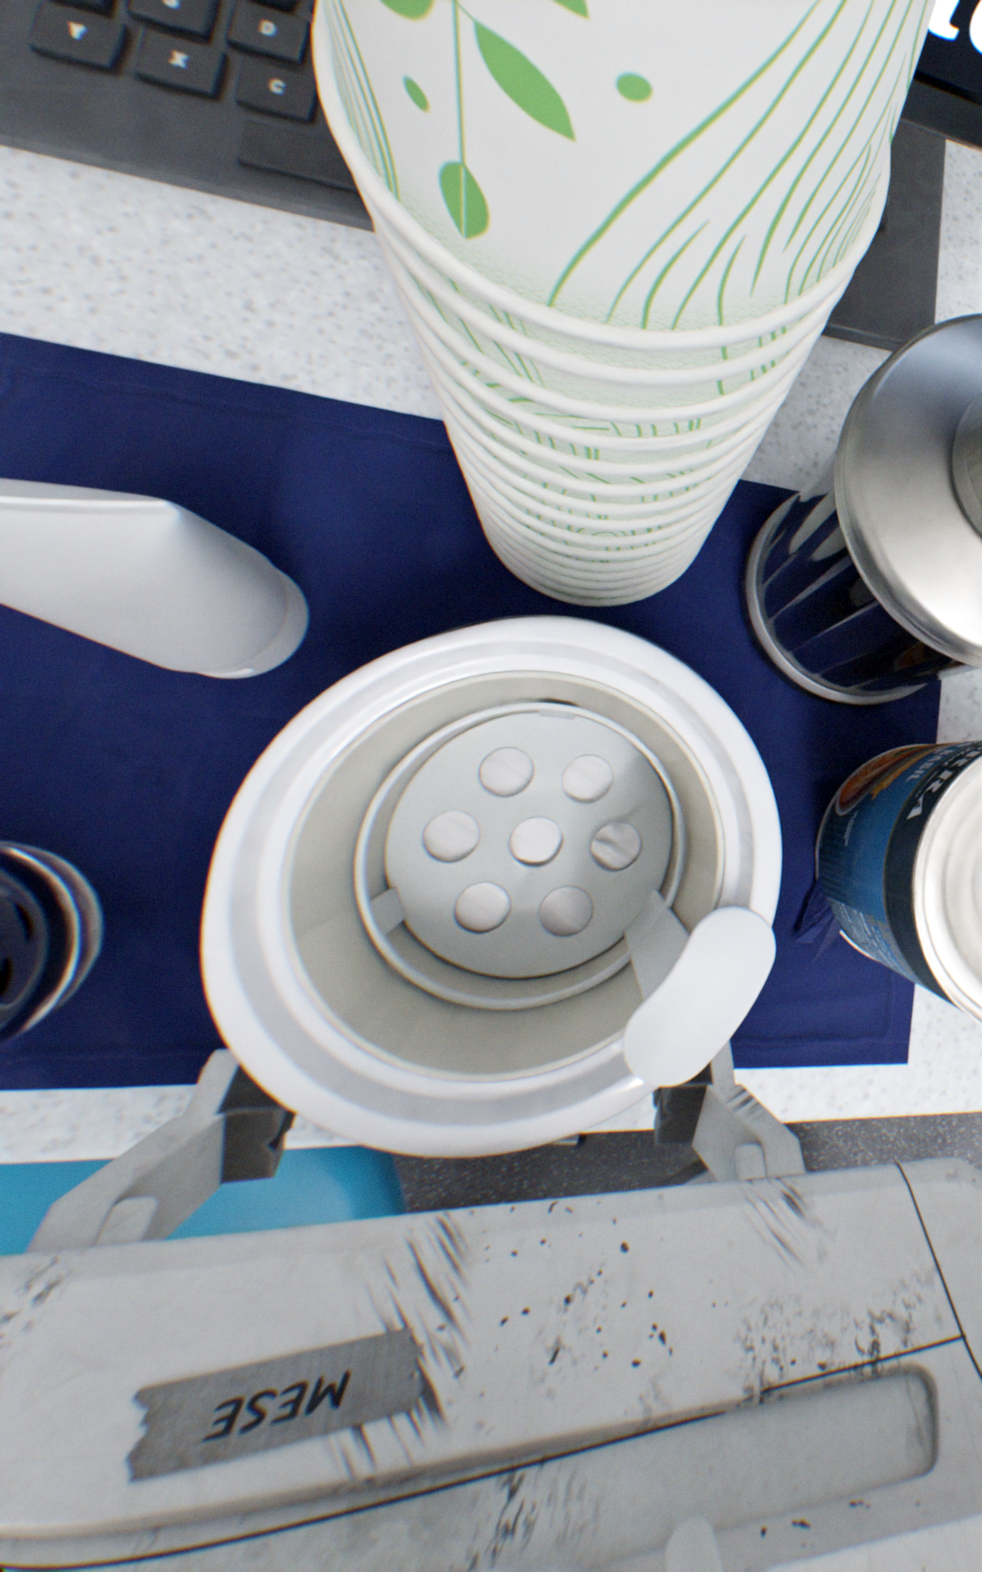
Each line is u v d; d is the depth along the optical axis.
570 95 0.091
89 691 0.274
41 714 0.268
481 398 0.164
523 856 0.266
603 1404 0.133
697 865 0.231
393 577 0.311
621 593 0.319
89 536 0.169
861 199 0.131
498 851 0.259
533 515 0.237
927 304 0.399
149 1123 0.264
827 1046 0.342
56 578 0.183
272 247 0.313
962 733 0.385
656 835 0.277
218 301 0.304
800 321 0.156
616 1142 0.967
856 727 0.367
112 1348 0.122
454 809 0.257
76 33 0.288
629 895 0.271
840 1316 0.155
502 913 0.262
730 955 0.191
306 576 0.301
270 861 0.173
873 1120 1.076
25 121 0.282
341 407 0.313
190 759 0.280
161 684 0.281
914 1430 0.144
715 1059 0.209
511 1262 0.147
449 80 0.094
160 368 0.294
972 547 0.214
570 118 0.094
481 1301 0.141
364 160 0.119
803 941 0.340
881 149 0.124
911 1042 0.356
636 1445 0.132
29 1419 0.113
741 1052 0.330
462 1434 0.125
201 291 0.302
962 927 0.257
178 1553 0.108
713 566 0.355
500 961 0.255
